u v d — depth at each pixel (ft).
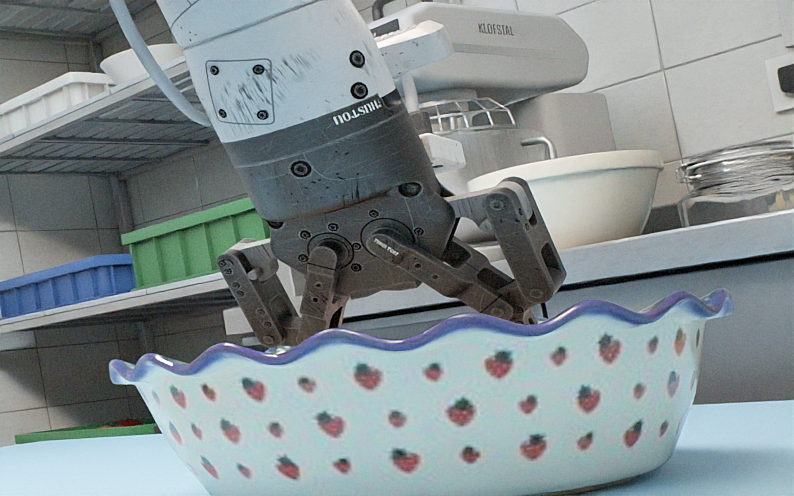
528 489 1.591
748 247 3.566
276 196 1.694
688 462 1.898
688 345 1.667
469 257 1.767
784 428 2.292
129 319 8.928
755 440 2.128
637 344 1.580
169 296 6.431
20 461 4.043
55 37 9.082
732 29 5.597
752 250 3.558
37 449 4.774
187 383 1.704
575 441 1.576
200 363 1.624
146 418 8.575
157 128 7.706
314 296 1.818
